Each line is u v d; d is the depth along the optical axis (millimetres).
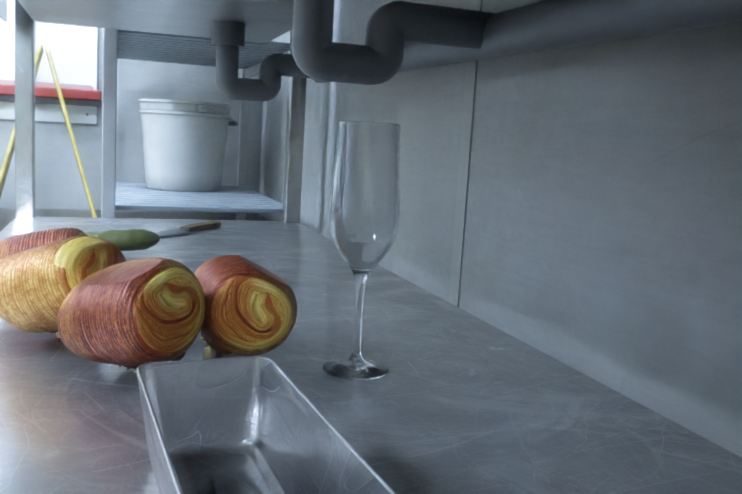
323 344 724
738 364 610
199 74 2501
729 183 621
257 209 1794
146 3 1162
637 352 729
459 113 1112
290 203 1694
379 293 981
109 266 607
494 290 1006
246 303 621
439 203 1178
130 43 1850
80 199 2438
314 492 373
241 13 1212
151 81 2454
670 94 688
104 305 545
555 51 870
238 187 2439
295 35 748
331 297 938
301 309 864
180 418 454
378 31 767
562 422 552
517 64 952
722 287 627
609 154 774
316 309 868
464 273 1092
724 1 487
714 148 637
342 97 1682
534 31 708
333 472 355
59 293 606
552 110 876
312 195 1927
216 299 612
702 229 649
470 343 759
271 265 1140
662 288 697
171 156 2118
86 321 556
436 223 1188
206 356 645
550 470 468
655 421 565
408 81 1306
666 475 469
